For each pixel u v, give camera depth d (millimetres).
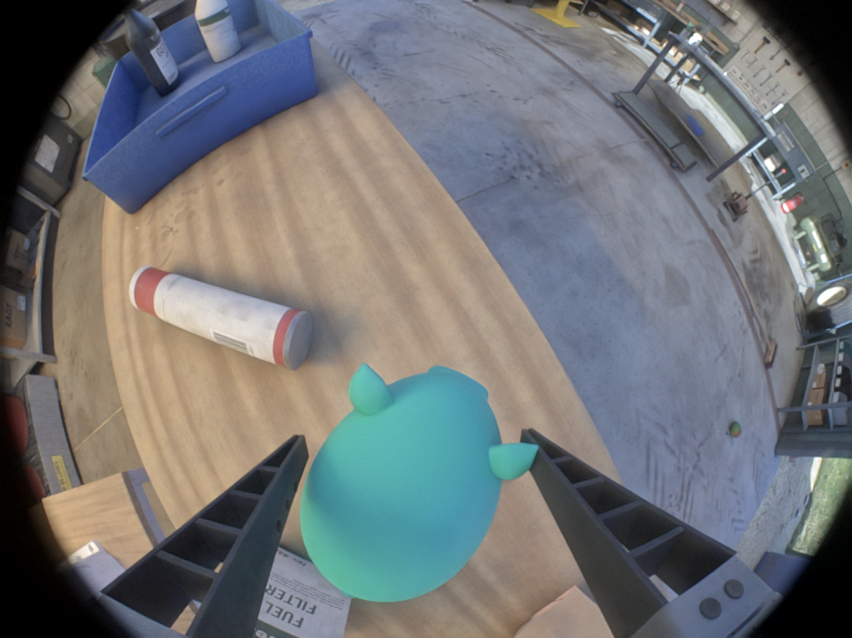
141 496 248
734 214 1841
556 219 1441
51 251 976
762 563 1046
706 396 1348
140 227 279
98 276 1044
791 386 1545
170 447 231
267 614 122
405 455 79
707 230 1670
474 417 92
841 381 909
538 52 1916
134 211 277
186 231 288
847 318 1100
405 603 228
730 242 1713
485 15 2047
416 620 222
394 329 295
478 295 313
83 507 188
